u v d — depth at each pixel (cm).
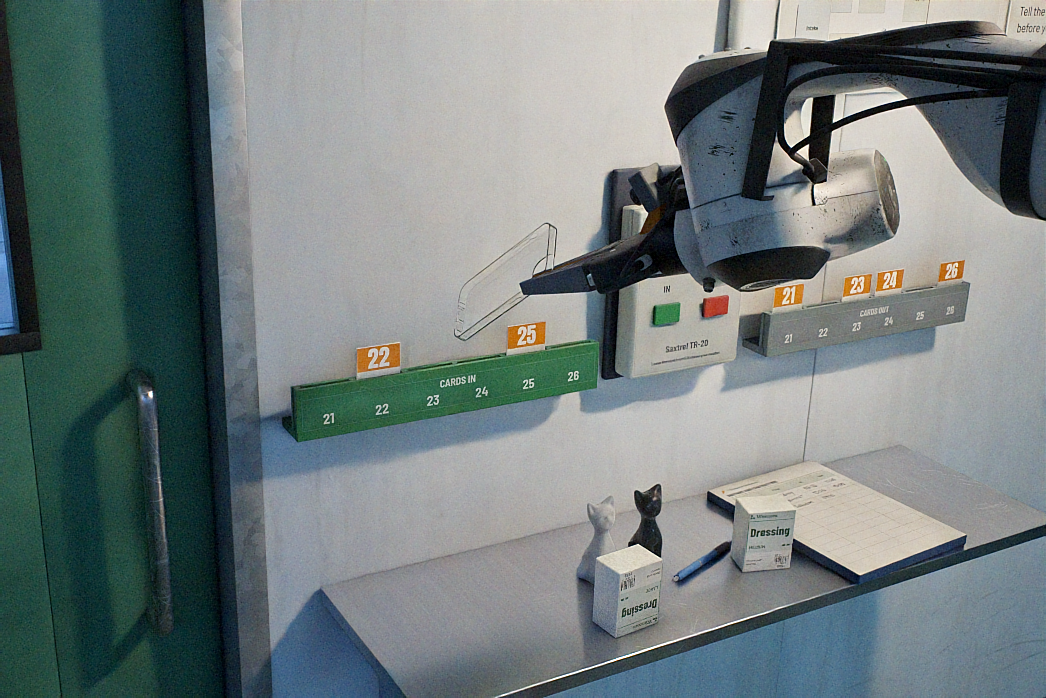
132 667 144.7
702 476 174.6
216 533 145.5
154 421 130.6
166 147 128.1
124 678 144.6
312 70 127.2
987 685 230.1
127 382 133.0
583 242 151.5
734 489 173.1
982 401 202.6
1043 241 197.9
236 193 126.7
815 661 201.1
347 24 127.6
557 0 139.3
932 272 186.4
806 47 81.6
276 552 142.7
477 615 141.7
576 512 164.5
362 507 146.9
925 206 181.1
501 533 159.0
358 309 138.5
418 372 138.5
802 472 179.5
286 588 144.9
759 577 152.2
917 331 188.8
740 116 88.1
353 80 129.8
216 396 136.2
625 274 102.0
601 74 145.4
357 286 137.5
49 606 137.1
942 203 182.8
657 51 148.4
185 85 127.2
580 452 161.7
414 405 139.6
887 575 154.0
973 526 167.6
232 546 139.5
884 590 204.8
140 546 140.4
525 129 142.4
